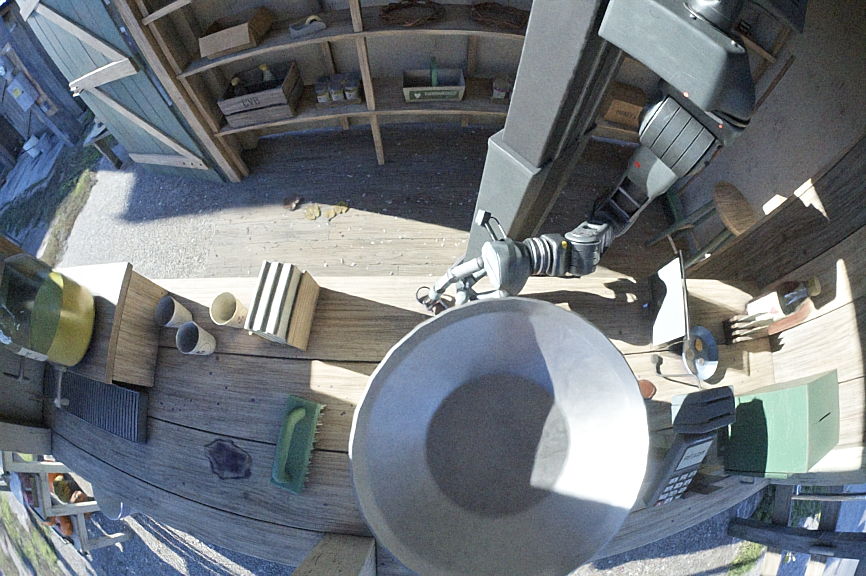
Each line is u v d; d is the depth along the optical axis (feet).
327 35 3.364
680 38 0.643
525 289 2.038
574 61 1.055
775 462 1.067
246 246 5.454
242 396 1.808
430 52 4.673
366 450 0.828
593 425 0.916
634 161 1.487
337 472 1.672
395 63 4.884
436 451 0.958
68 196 6.351
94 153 6.885
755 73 2.699
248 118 4.578
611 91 4.358
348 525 1.562
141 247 5.536
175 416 1.738
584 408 0.944
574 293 2.028
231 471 1.639
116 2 1.696
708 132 0.948
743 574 2.836
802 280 1.492
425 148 6.144
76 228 5.871
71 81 2.844
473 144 6.185
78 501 3.006
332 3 3.653
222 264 5.348
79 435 1.591
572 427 0.962
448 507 0.883
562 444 0.954
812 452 0.814
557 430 0.971
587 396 0.940
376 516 0.750
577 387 0.960
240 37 3.131
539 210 2.546
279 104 4.827
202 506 1.537
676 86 0.789
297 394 1.823
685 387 1.789
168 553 3.452
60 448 1.508
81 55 2.301
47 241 5.779
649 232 5.547
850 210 0.886
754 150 3.367
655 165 1.377
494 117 6.089
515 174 1.850
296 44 3.388
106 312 1.475
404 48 4.588
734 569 2.976
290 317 1.711
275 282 1.669
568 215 5.635
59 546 2.700
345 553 1.301
